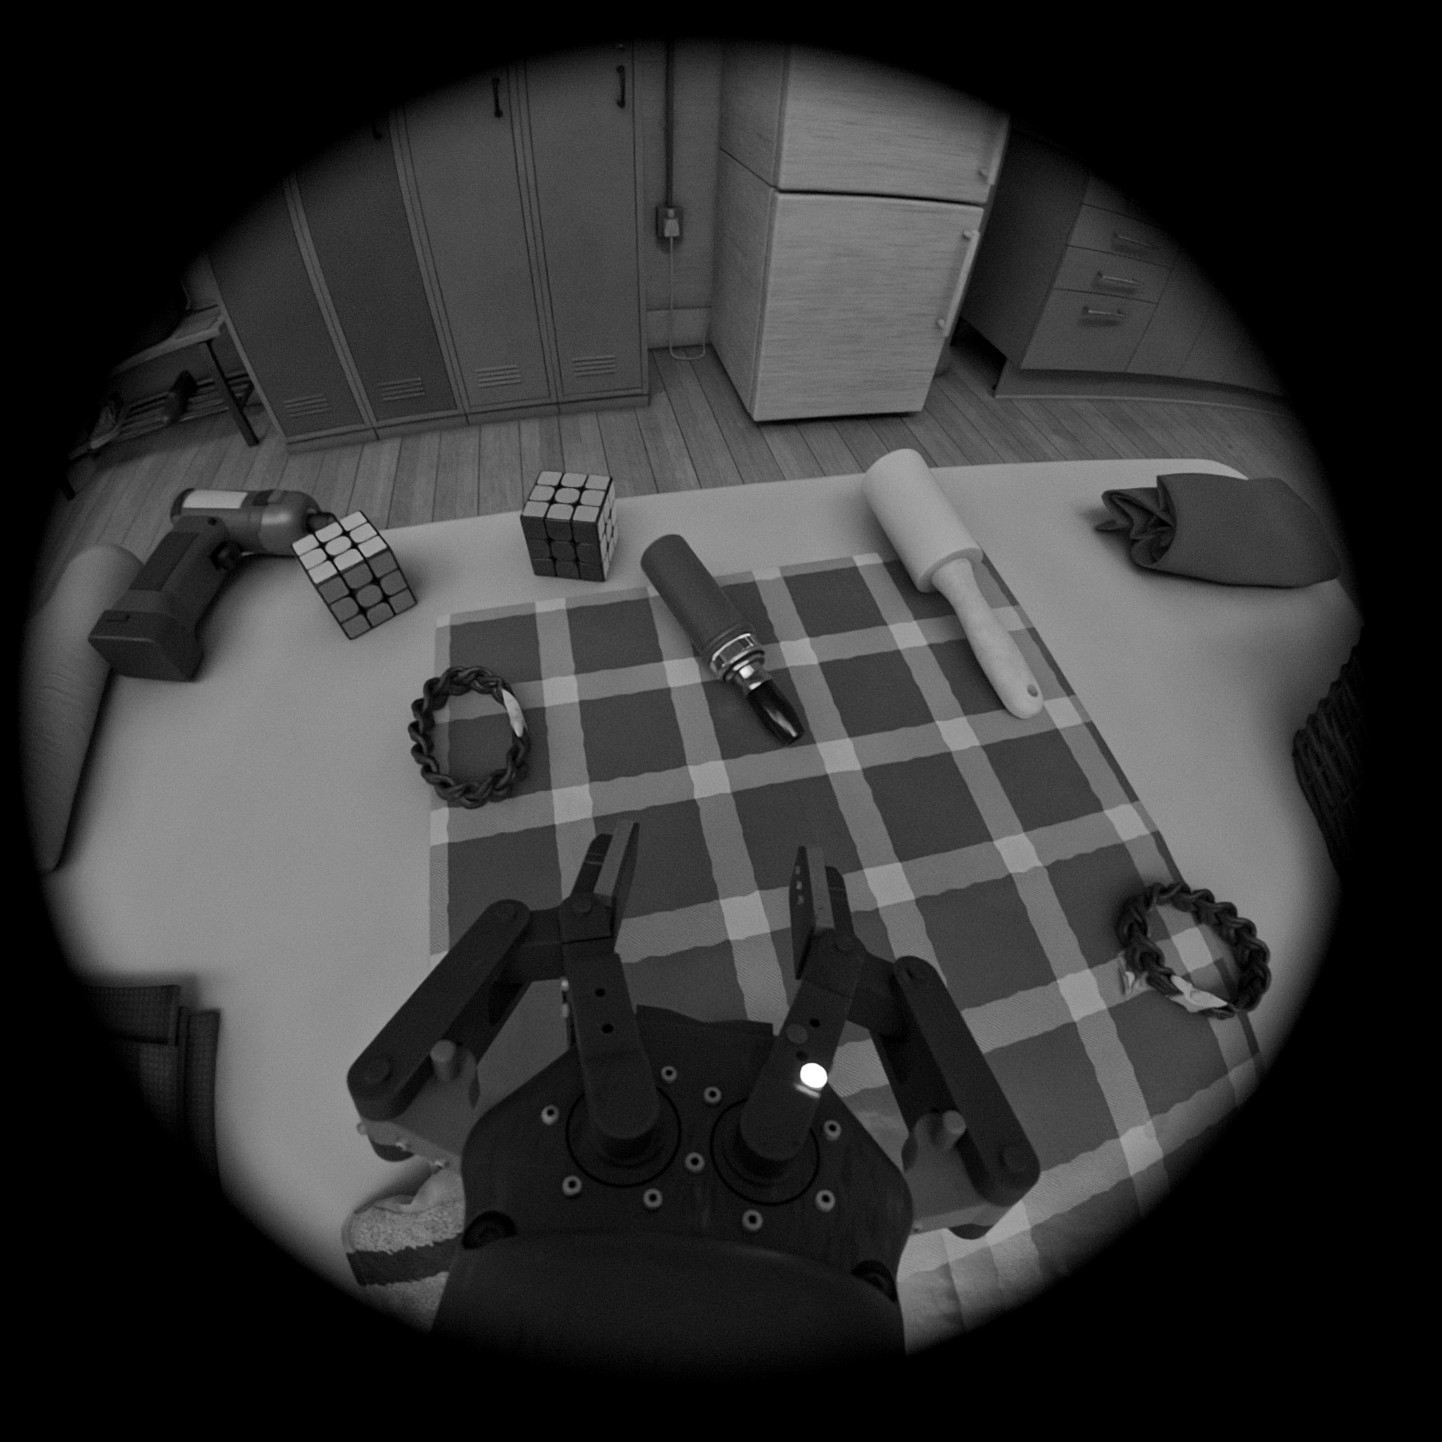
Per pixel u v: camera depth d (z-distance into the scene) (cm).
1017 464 55.3
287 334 147.1
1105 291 170.0
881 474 43.8
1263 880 32.3
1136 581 46.8
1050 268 165.9
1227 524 43.4
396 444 180.1
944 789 35.5
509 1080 26.4
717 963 29.6
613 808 34.2
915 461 43.2
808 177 127.0
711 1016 28.3
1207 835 34.1
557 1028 27.8
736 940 30.2
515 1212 8.7
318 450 178.8
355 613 39.4
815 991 12.9
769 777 35.6
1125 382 209.9
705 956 29.7
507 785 33.8
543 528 40.5
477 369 170.4
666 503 49.8
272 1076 25.7
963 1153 10.7
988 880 32.2
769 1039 12.4
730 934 30.4
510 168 128.7
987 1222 10.1
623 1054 11.0
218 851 31.9
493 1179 9.2
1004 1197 9.7
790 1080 10.9
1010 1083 26.6
